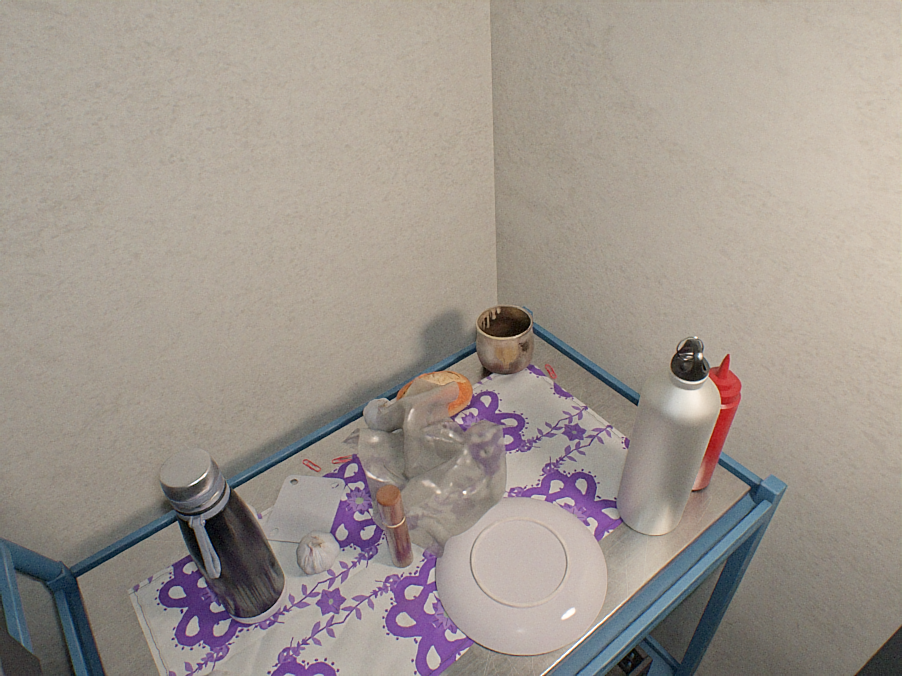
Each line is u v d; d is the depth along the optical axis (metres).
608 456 0.840
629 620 0.700
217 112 0.718
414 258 1.025
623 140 0.787
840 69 0.548
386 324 1.062
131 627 0.698
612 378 0.967
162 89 0.670
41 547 0.860
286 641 0.676
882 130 0.542
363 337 1.044
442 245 1.050
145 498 0.931
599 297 0.962
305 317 0.948
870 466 0.703
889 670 0.792
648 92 0.724
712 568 0.743
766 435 0.810
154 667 0.663
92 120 0.644
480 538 0.732
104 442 0.841
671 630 1.233
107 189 0.686
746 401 0.813
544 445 0.861
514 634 0.652
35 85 0.598
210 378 0.897
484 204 1.062
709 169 0.705
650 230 0.818
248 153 0.766
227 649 0.673
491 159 1.020
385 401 0.876
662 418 0.618
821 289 0.658
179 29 0.651
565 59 0.804
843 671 0.883
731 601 1.030
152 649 0.677
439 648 0.661
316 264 0.912
